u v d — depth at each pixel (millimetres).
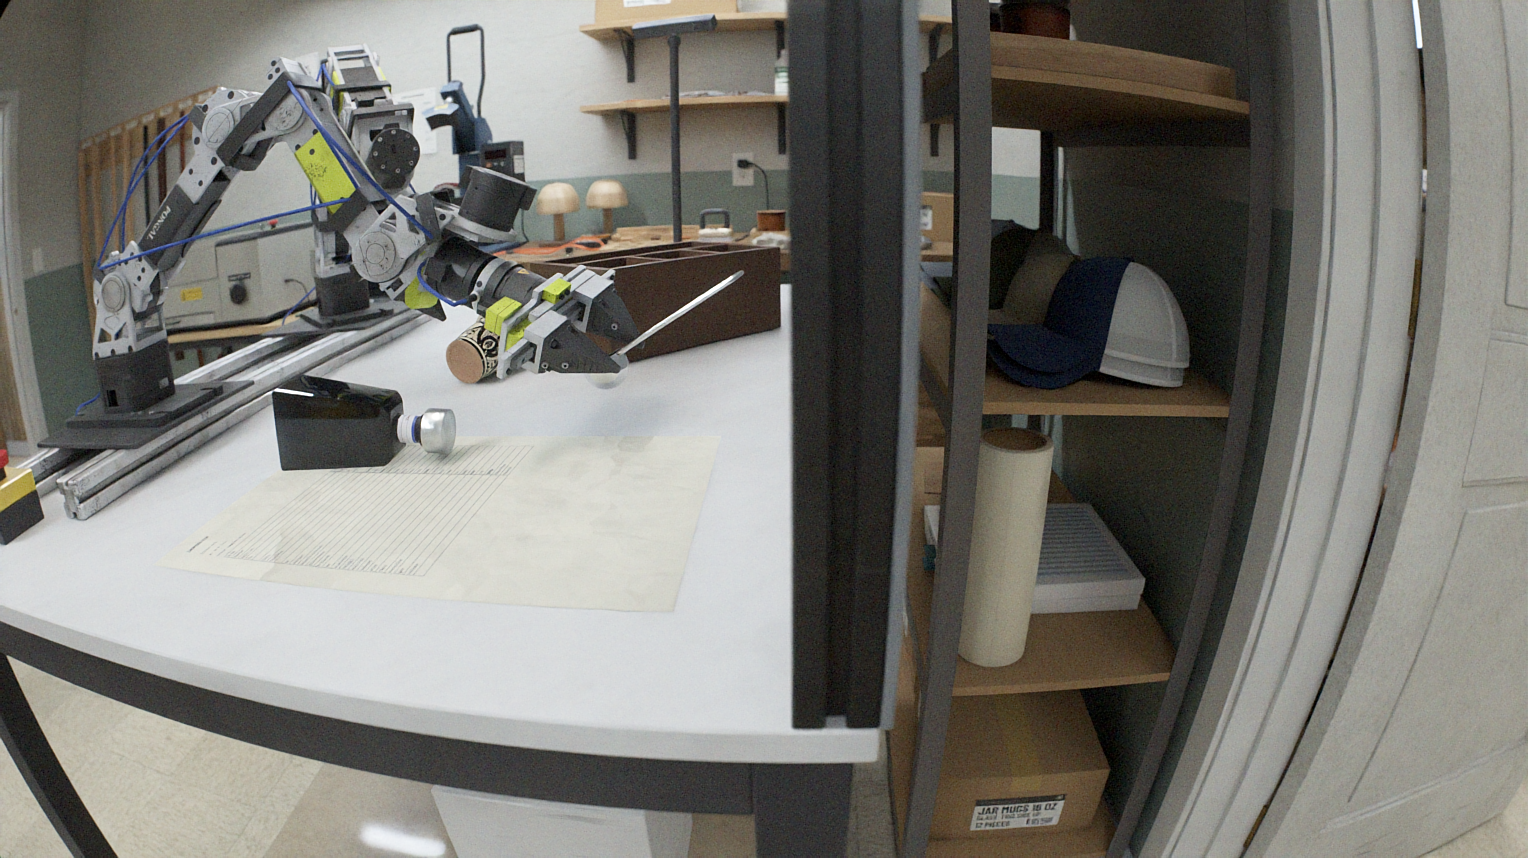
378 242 664
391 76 2522
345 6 2416
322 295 1124
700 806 372
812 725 339
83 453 639
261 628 396
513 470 643
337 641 393
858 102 260
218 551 484
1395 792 870
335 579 459
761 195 2646
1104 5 1191
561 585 465
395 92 2544
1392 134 579
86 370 2885
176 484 606
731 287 1076
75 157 2564
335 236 1091
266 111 592
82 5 2261
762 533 533
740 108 2546
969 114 731
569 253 2193
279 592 438
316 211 1077
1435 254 600
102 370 633
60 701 1358
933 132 2531
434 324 1301
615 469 644
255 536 511
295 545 501
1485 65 498
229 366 939
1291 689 809
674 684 375
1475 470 662
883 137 256
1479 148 534
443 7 2430
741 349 1041
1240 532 867
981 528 953
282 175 2656
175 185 598
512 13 2441
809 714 336
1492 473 663
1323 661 807
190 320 2110
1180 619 1029
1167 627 1073
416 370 987
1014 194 1994
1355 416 690
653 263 971
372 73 896
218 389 735
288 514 551
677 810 374
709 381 895
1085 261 901
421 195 661
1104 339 861
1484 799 901
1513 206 559
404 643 397
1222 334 917
